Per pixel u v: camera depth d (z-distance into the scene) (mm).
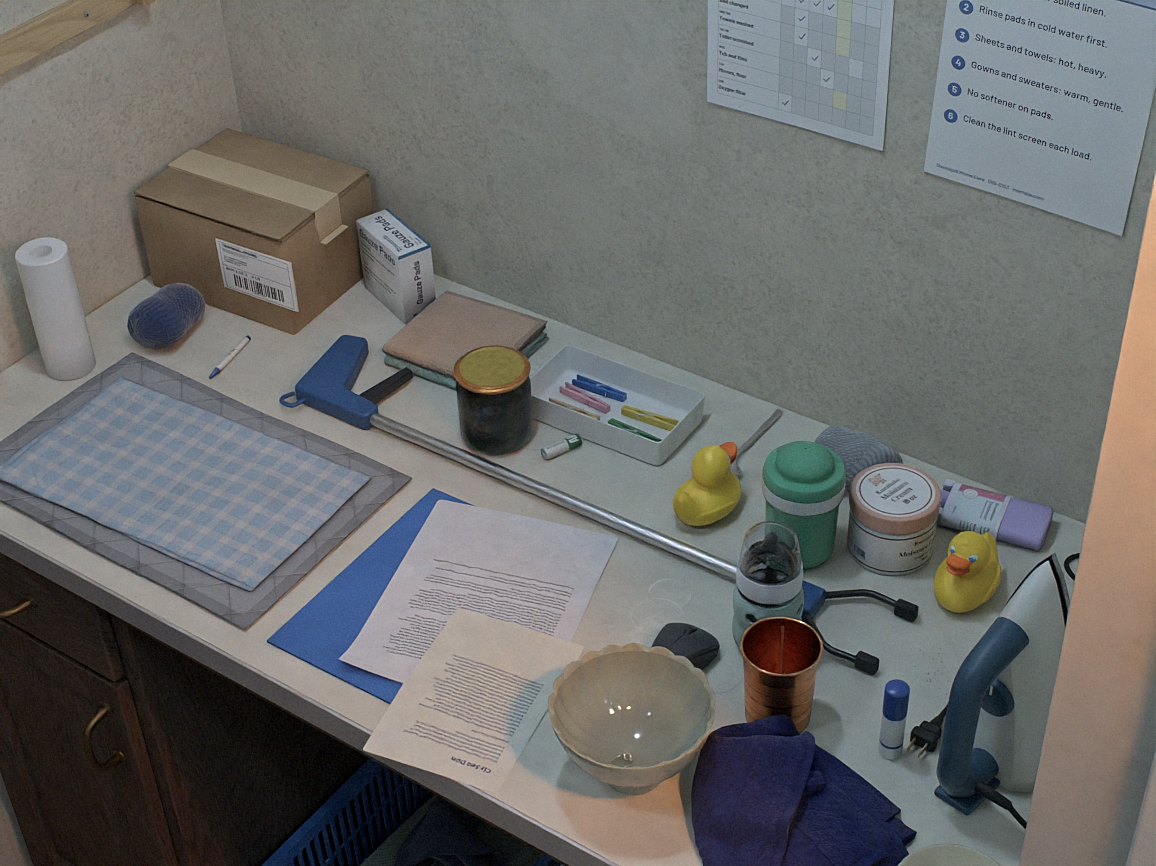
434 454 2149
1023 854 1297
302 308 2339
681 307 2210
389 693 1847
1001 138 1814
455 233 2379
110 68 2281
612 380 2233
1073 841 1258
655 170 2112
